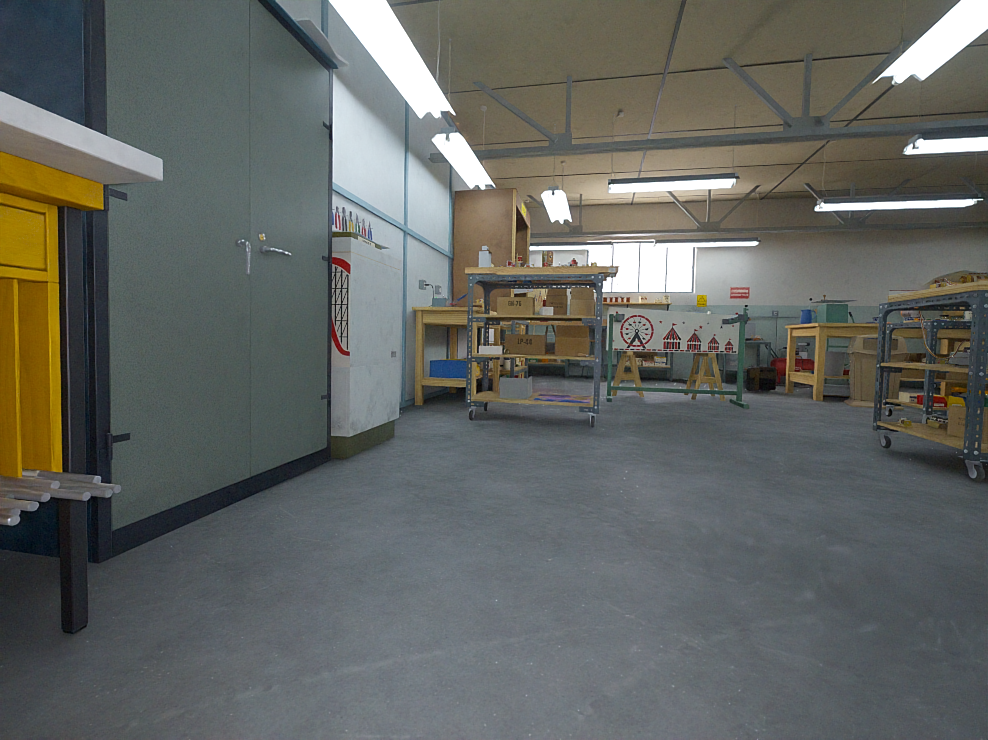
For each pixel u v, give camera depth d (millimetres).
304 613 992
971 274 2307
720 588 1130
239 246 1600
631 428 3226
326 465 2134
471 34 3671
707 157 5983
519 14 3435
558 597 1075
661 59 3941
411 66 2804
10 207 797
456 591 1091
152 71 1283
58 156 761
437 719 723
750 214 7688
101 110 1156
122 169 816
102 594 1047
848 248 7418
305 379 2004
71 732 685
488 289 3879
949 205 5287
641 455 2455
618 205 8108
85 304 1160
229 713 726
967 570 1251
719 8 3333
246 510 1566
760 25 3500
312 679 801
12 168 756
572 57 3940
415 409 3875
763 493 1866
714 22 3478
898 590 1139
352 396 2255
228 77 1544
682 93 4469
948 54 2527
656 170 6470
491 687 792
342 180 2989
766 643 925
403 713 733
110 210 1185
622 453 2490
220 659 846
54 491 769
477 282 3604
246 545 1306
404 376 4006
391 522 1491
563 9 3373
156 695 759
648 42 3722
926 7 3279
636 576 1180
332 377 2245
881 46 3713
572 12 3402
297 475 1971
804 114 3847
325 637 914
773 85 4298
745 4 3288
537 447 2587
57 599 1023
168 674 806
